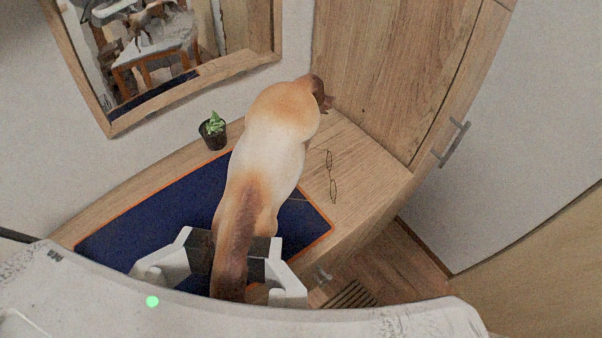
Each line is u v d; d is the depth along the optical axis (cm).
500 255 74.2
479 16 21.1
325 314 6.2
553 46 30.5
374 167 50.8
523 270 62.4
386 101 47.1
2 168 19.9
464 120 74.9
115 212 41.5
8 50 13.0
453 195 95.4
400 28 34.4
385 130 51.7
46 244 5.8
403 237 136.2
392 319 5.9
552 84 36.1
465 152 80.7
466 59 27.3
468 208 89.6
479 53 26.5
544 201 51.3
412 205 124.2
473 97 50.4
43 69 19.5
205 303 6.1
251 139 14.6
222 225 12.3
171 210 42.6
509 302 71.9
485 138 69.4
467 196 88.0
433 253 122.7
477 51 24.9
